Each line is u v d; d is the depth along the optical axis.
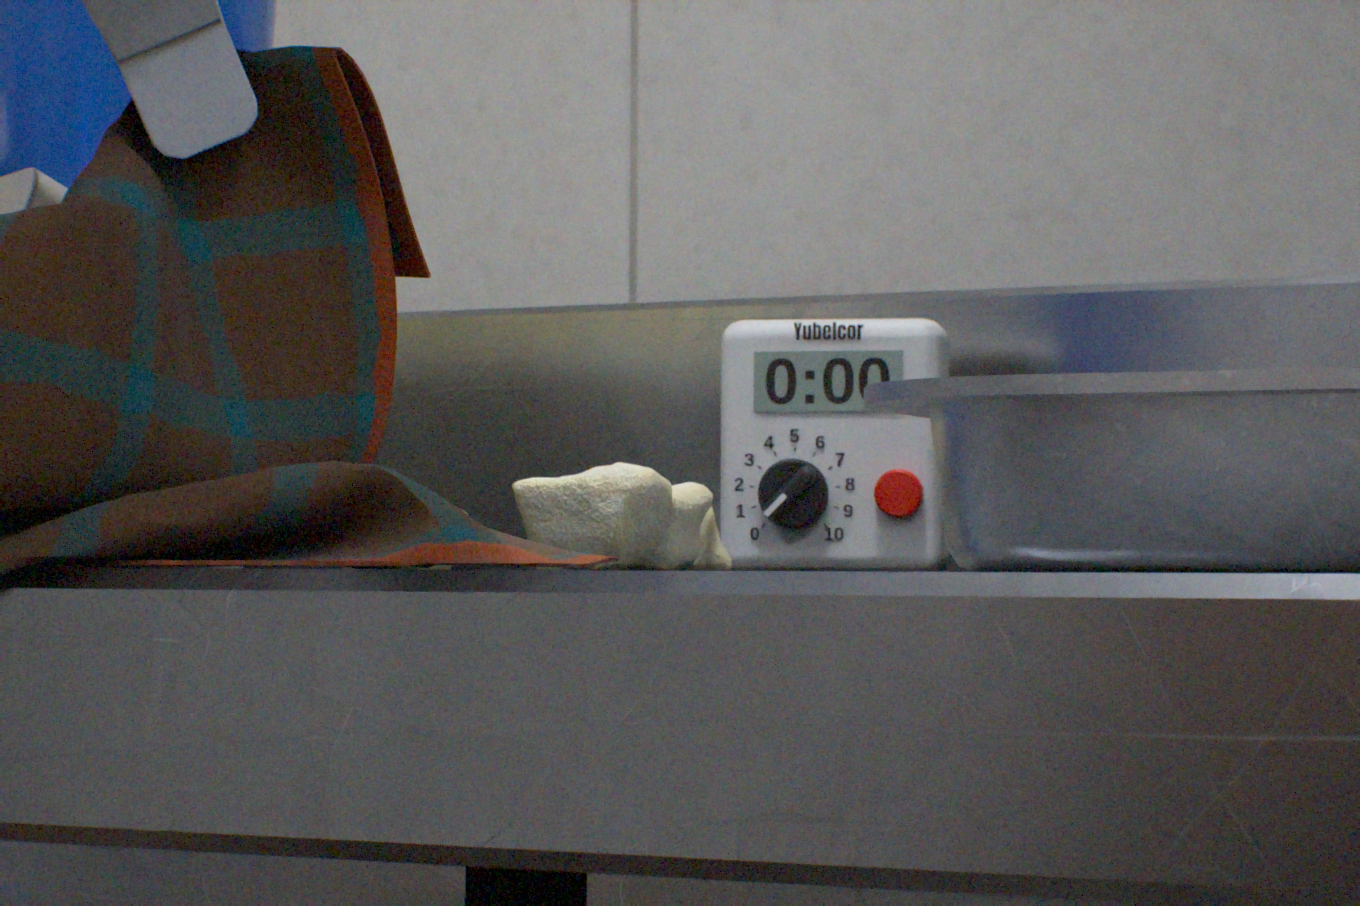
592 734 0.405
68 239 0.448
